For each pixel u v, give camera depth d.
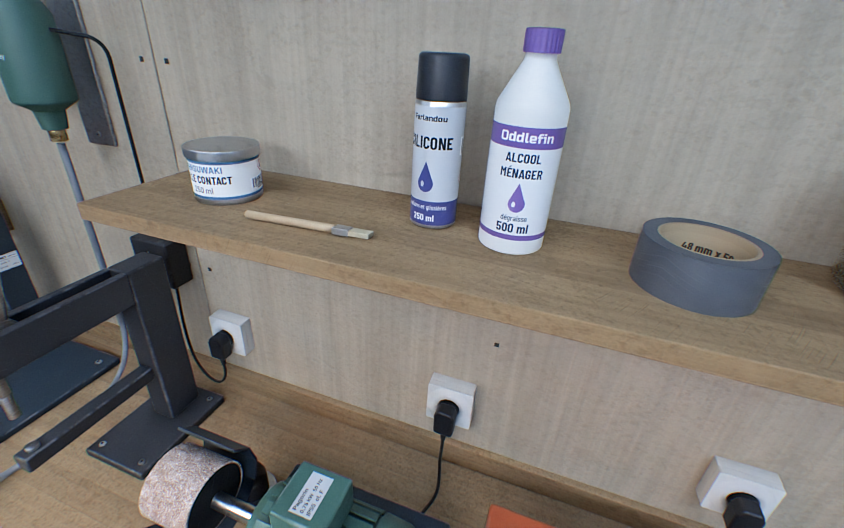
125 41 0.659
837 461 0.546
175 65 0.646
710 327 0.338
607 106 0.466
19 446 0.776
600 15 0.434
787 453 0.565
